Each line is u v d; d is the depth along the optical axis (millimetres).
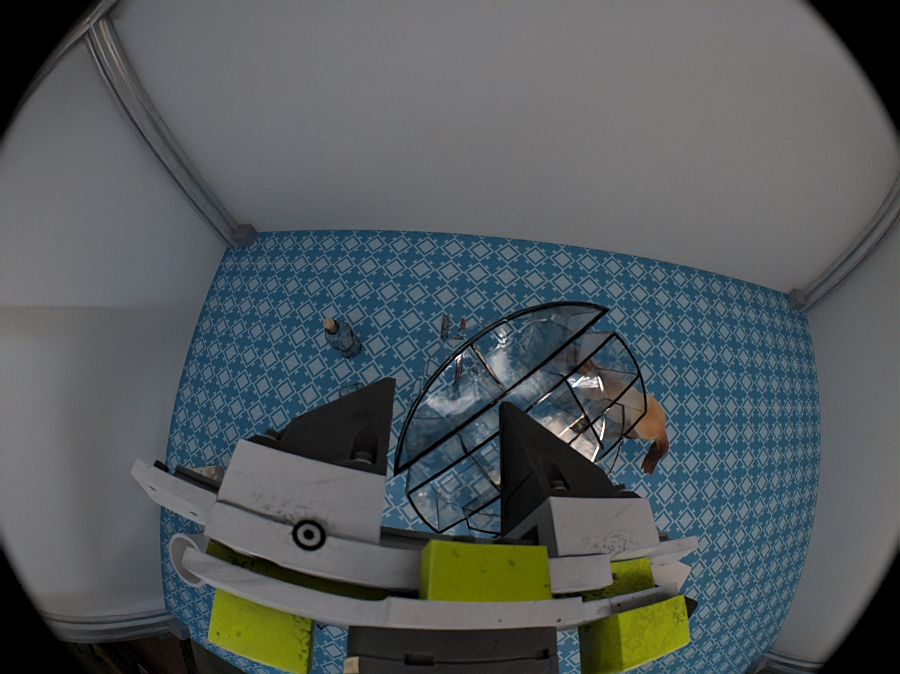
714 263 546
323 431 102
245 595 57
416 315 578
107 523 311
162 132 360
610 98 316
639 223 512
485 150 440
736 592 345
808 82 126
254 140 432
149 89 274
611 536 90
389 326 575
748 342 516
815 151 215
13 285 136
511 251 611
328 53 299
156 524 447
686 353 521
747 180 343
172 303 530
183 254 540
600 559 82
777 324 522
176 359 554
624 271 584
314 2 223
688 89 260
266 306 608
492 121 391
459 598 59
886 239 177
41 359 214
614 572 88
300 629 66
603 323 552
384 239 639
